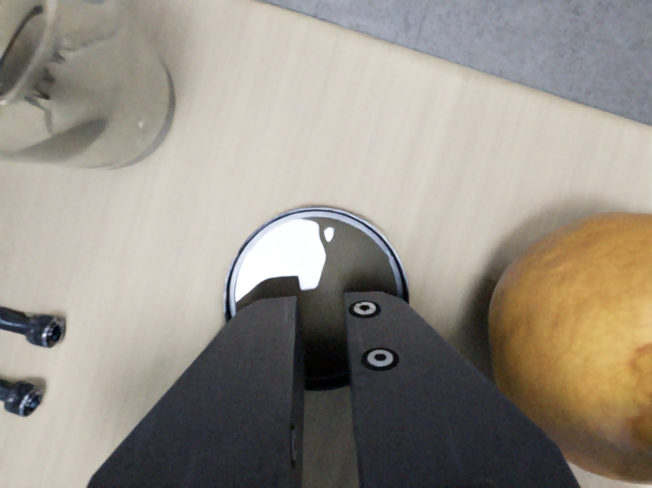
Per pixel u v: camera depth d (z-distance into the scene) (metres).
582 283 0.124
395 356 0.117
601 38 0.906
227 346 0.125
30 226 0.169
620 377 0.112
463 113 0.171
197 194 0.170
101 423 0.174
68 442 0.174
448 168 0.172
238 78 0.168
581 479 0.180
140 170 0.169
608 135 0.173
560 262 0.131
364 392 0.107
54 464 0.174
